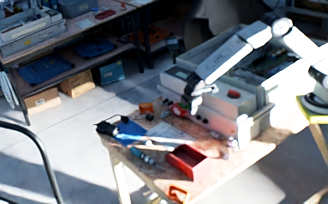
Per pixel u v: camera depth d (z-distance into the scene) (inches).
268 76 64.11
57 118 135.25
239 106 56.50
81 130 124.16
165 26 166.14
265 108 58.63
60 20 131.96
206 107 63.15
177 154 61.56
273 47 73.48
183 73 69.51
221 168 56.46
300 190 80.54
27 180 109.05
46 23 130.60
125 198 78.80
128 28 174.65
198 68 51.53
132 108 127.35
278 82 59.24
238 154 58.02
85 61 143.08
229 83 62.42
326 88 48.94
